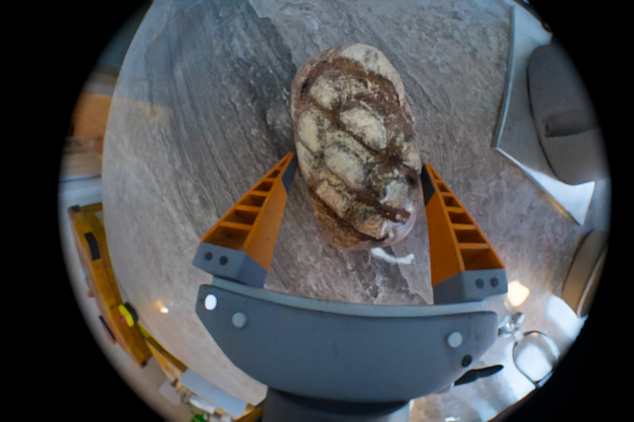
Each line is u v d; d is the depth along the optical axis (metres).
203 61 0.205
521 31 0.120
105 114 1.219
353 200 0.121
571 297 0.155
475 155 0.187
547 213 0.179
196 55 0.204
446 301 0.069
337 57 0.104
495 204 0.193
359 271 0.231
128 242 0.312
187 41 0.200
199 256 0.070
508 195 0.187
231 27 0.190
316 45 0.186
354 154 0.111
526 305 0.208
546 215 0.180
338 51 0.105
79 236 0.472
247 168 0.226
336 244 0.141
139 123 0.242
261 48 0.194
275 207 0.103
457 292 0.062
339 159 0.109
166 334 0.374
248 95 0.208
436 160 0.195
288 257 0.240
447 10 0.149
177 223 0.262
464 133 0.184
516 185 0.183
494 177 0.187
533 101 0.139
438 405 0.289
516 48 0.131
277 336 0.051
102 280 0.599
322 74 0.108
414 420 0.319
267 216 0.093
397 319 0.054
